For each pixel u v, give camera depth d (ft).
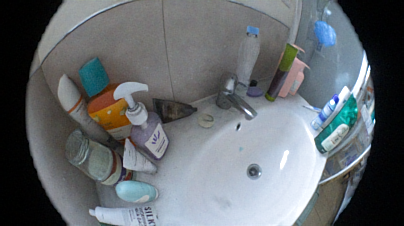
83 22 0.190
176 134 0.896
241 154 1.160
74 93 0.325
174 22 0.527
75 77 0.355
